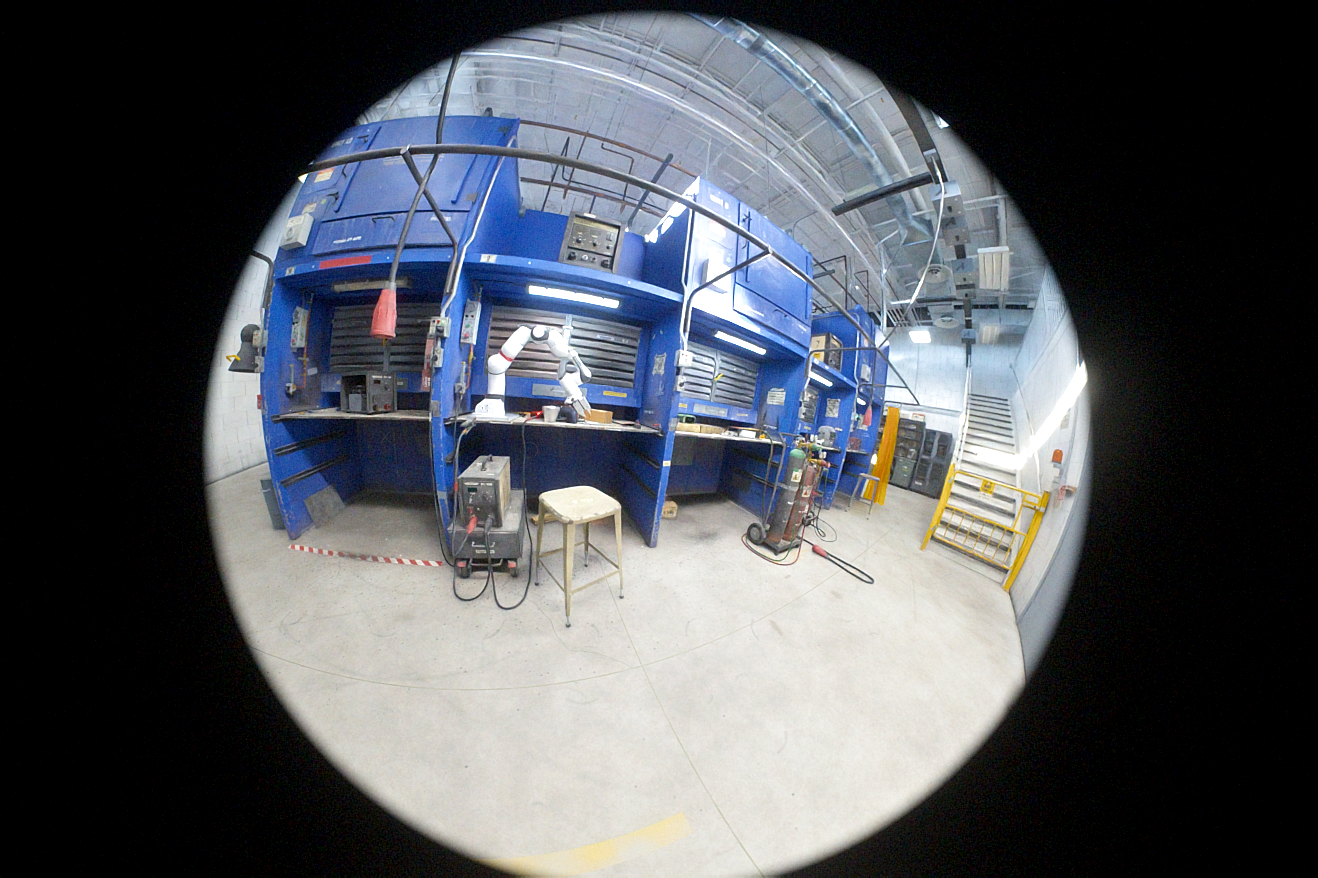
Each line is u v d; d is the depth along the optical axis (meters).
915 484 4.711
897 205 1.441
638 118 1.838
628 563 1.584
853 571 1.540
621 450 2.563
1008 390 2.349
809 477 1.804
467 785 0.228
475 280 1.108
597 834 0.193
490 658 0.706
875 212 2.390
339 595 0.595
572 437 2.373
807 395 2.060
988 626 0.570
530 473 2.288
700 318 1.615
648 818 0.253
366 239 0.559
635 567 1.550
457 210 0.749
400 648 0.560
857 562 1.667
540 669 0.729
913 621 0.894
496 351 1.535
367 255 0.606
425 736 0.309
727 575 1.542
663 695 0.700
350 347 1.006
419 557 1.116
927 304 2.949
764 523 1.963
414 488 1.814
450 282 0.873
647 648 0.931
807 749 0.415
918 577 1.325
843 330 2.685
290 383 0.616
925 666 0.568
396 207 0.573
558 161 0.444
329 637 0.393
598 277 1.194
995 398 2.412
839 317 2.708
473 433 1.681
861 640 0.873
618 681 0.746
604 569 1.482
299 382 0.715
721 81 1.025
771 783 0.326
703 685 0.749
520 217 1.591
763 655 0.890
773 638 0.990
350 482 1.353
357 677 0.345
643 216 4.516
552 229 1.752
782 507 1.829
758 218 1.442
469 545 1.078
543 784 0.311
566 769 0.376
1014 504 1.170
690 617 1.150
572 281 1.230
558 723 0.528
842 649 0.846
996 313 1.880
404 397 1.609
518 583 1.194
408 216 0.345
